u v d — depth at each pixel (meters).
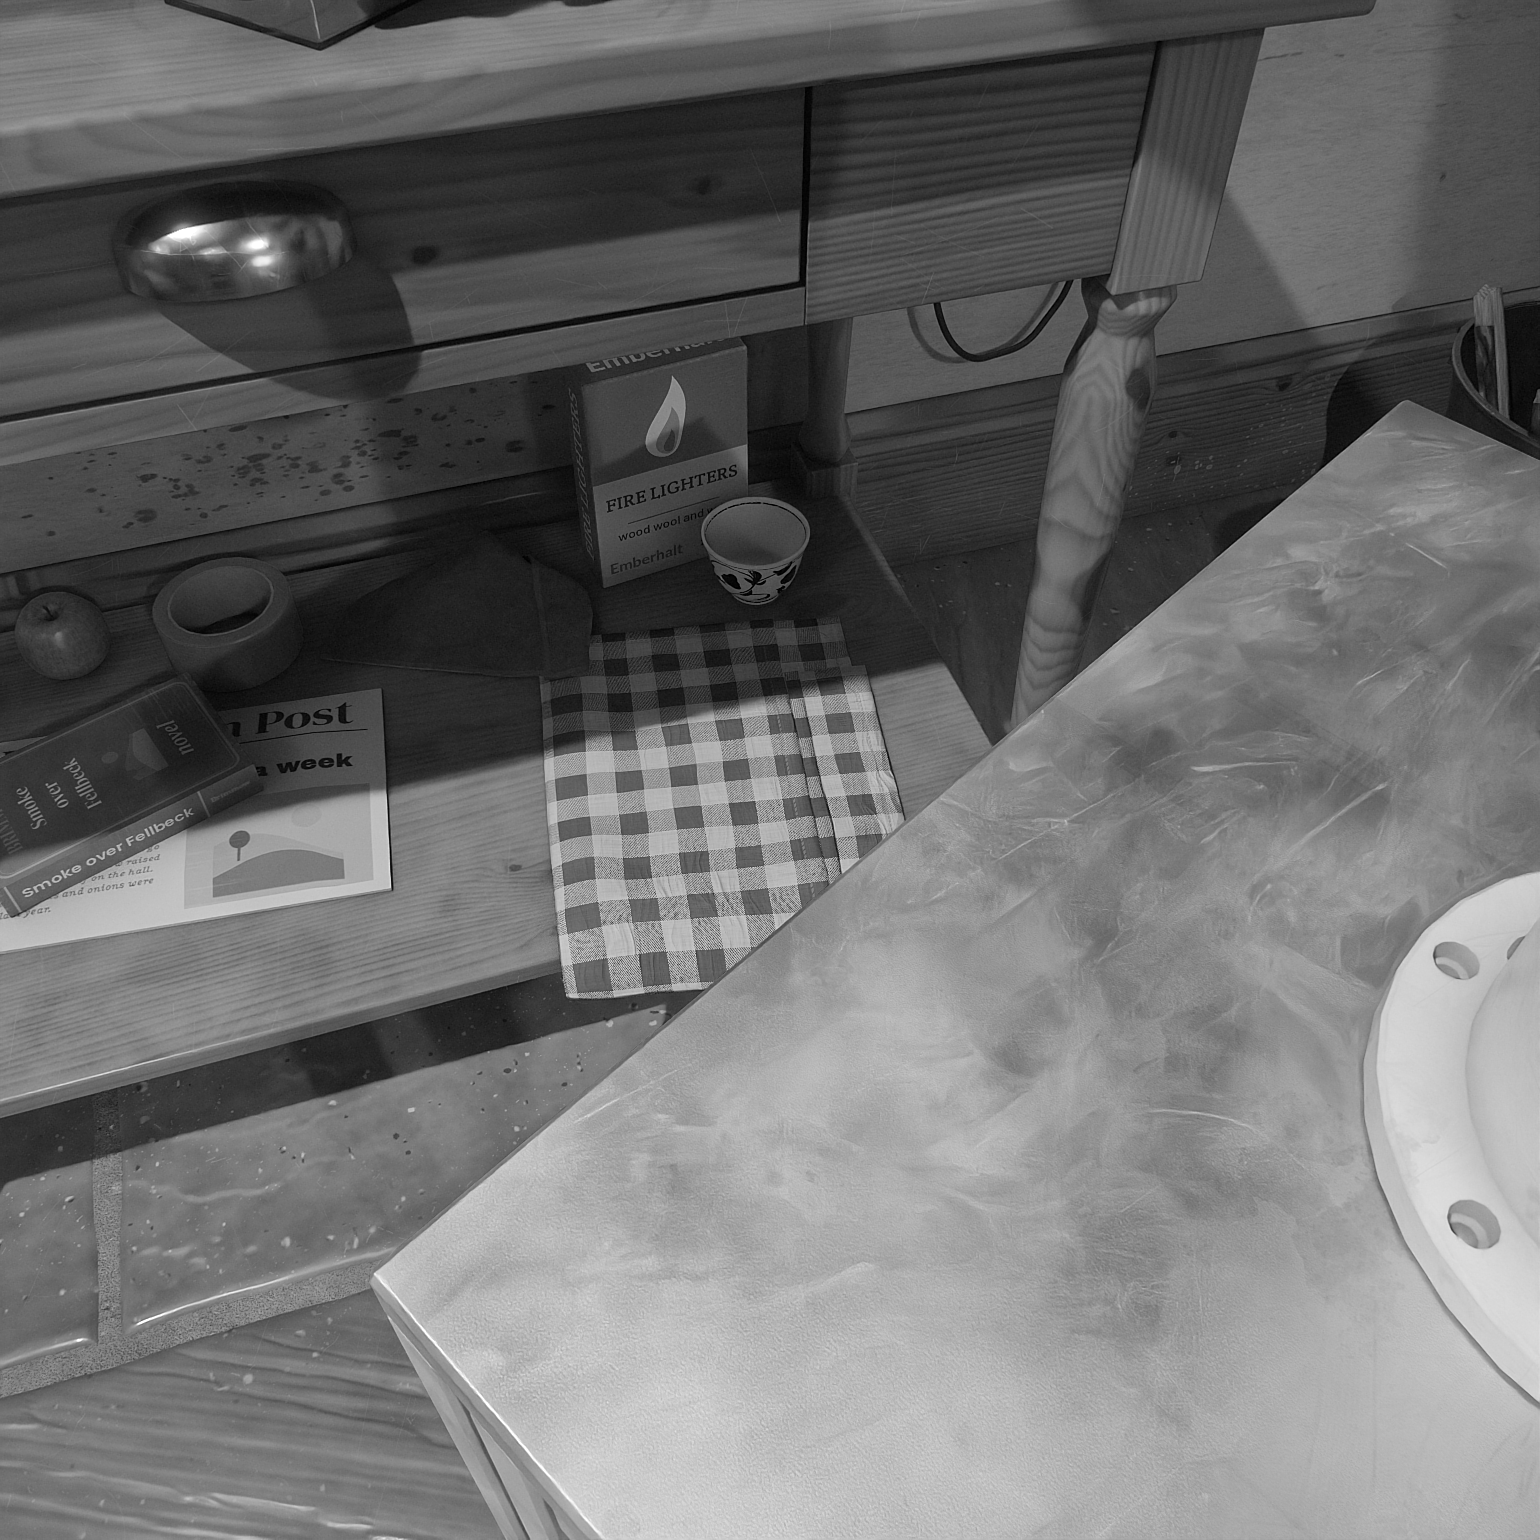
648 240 0.570
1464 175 1.320
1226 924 0.294
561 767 1.018
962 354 1.222
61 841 0.931
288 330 0.550
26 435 0.549
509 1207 0.252
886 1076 0.270
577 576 1.161
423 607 1.108
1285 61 1.173
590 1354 0.236
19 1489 0.865
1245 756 0.324
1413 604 0.358
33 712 1.057
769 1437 0.227
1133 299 0.672
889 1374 0.234
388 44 0.484
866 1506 0.221
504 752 1.035
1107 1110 0.266
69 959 0.915
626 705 1.058
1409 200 1.321
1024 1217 0.252
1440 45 1.208
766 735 1.040
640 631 1.114
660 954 0.923
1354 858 0.305
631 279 0.580
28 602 1.153
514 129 0.521
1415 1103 0.256
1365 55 1.193
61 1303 0.941
